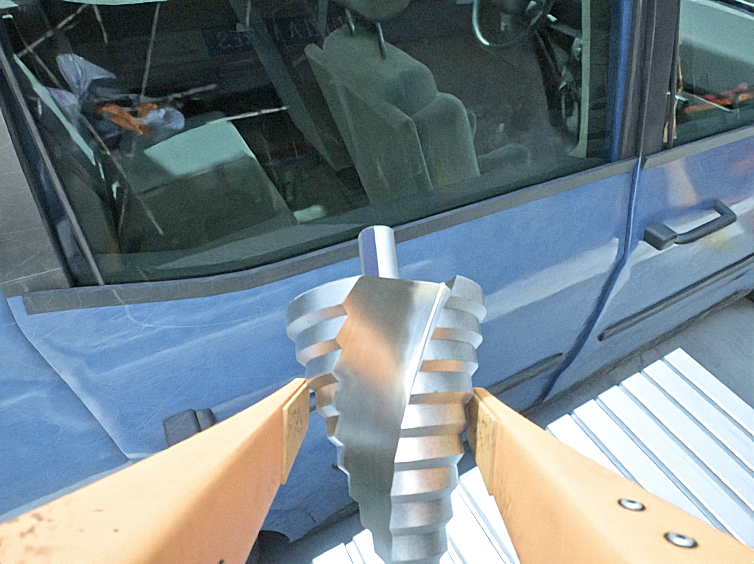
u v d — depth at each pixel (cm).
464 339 12.2
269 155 200.2
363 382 11.8
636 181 76.6
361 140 99.4
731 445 46.6
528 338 85.4
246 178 134.8
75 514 5.3
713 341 170.5
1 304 42.3
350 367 11.7
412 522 11.1
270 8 121.3
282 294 54.9
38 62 131.0
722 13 150.8
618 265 85.4
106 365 48.5
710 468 45.0
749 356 166.0
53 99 128.9
